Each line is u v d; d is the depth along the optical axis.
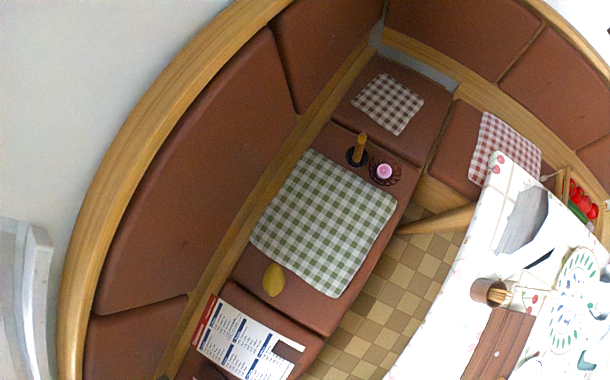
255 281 0.555
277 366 0.489
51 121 0.108
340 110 0.677
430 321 0.261
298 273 0.540
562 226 0.184
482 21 0.422
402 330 0.897
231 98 0.278
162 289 0.312
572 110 0.413
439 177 0.630
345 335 0.900
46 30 0.058
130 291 0.230
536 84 0.456
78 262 0.147
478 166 0.597
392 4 0.537
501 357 0.198
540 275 0.263
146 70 0.200
